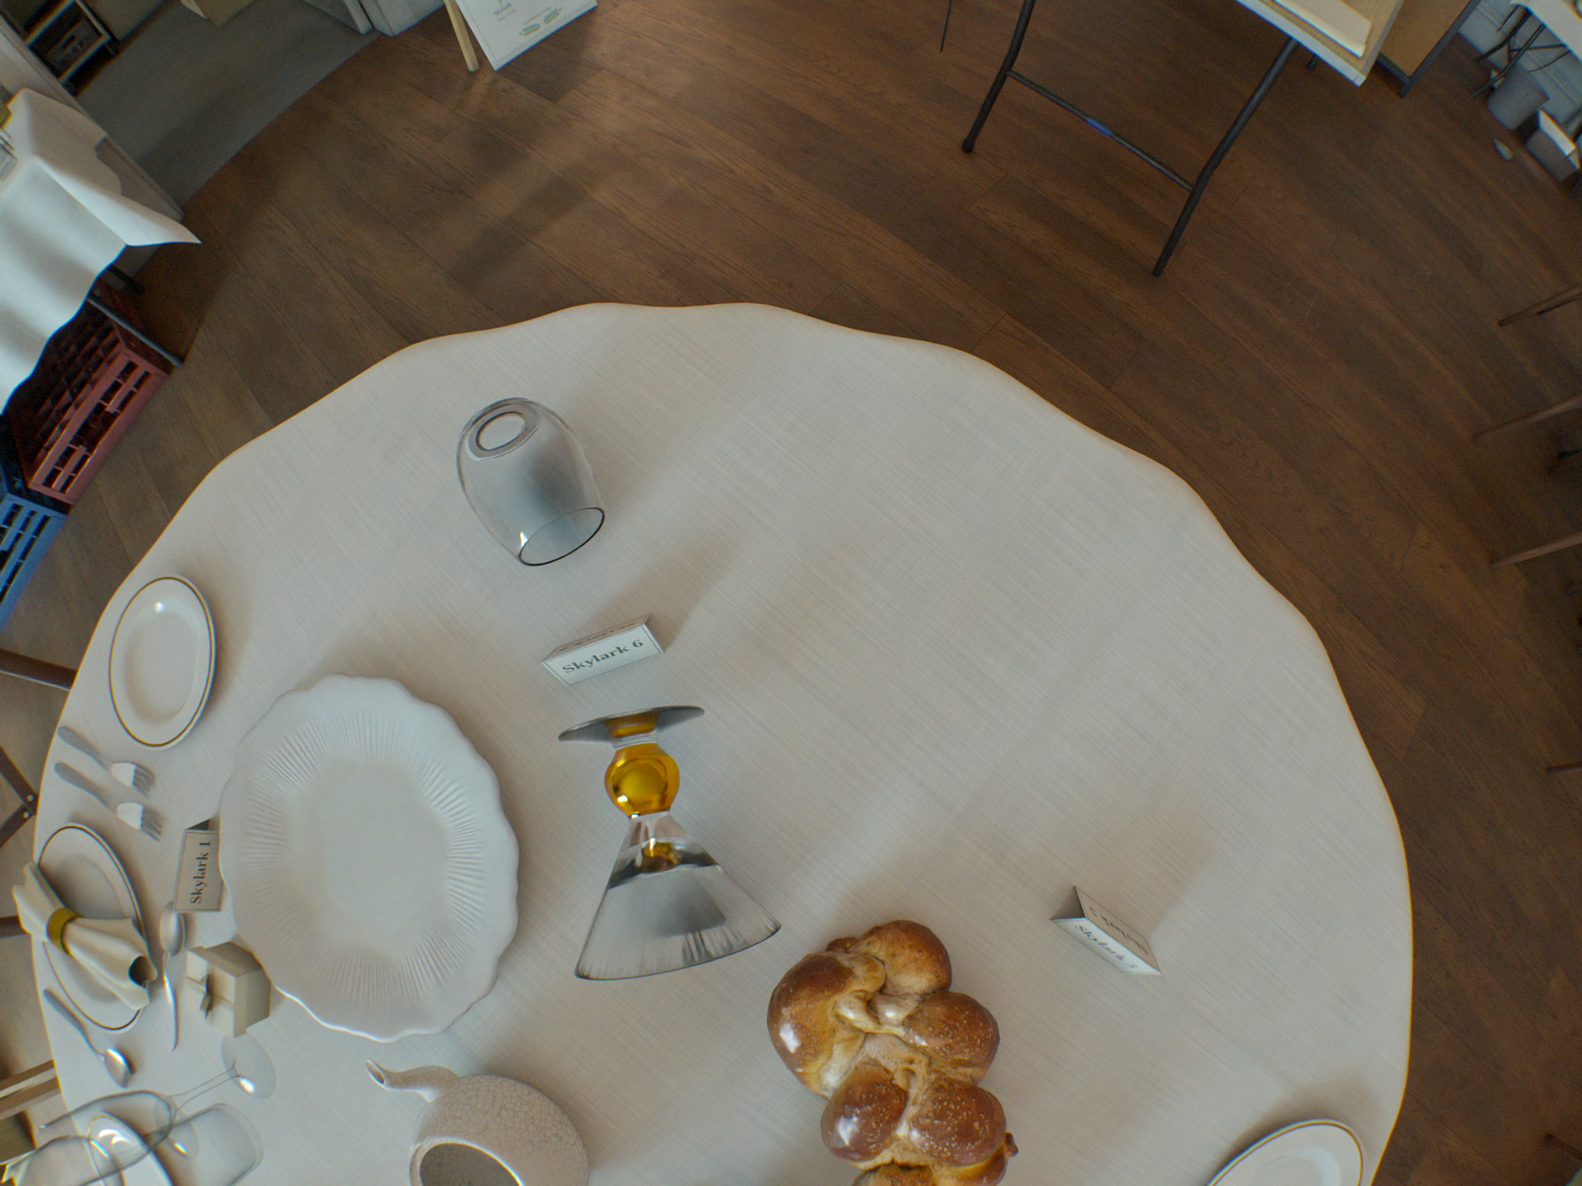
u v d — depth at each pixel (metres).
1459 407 1.353
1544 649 1.191
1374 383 1.362
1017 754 0.441
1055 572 0.471
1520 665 1.184
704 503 0.485
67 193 0.793
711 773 0.440
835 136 1.516
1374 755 1.150
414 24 1.715
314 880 0.409
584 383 0.509
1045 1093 0.383
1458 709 1.166
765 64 1.591
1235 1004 0.392
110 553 1.275
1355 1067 0.370
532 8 1.557
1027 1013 0.398
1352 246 1.470
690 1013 0.401
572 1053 0.393
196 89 1.737
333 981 0.384
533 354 0.516
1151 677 0.453
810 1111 0.384
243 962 0.381
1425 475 1.303
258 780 0.416
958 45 1.618
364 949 0.398
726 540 0.478
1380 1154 0.343
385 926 0.403
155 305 1.459
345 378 1.368
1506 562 1.194
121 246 0.976
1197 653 0.456
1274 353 1.374
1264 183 1.513
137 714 0.433
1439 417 1.344
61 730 0.436
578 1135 0.354
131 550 1.276
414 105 1.596
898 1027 0.352
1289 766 0.434
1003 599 0.467
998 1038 0.355
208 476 0.501
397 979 0.390
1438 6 1.279
